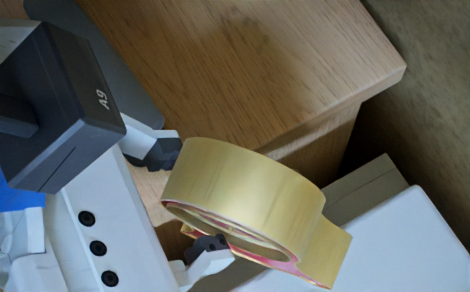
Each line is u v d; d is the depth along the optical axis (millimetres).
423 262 457
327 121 608
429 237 462
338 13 574
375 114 707
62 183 258
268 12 575
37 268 288
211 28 571
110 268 307
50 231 303
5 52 330
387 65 562
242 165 327
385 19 596
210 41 568
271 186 328
